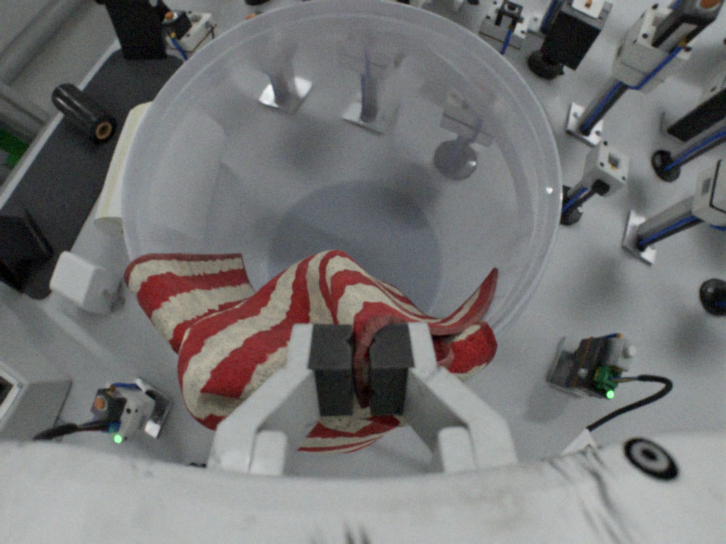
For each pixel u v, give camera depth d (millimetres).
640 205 333
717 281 305
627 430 284
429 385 75
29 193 362
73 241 345
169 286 140
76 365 317
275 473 57
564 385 293
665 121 352
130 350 319
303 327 92
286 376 78
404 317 111
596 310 312
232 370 105
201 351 114
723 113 300
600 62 378
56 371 302
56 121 389
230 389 103
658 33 214
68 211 353
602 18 276
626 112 360
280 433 65
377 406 88
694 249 320
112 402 232
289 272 173
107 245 344
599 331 308
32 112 445
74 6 434
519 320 314
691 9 196
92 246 345
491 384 303
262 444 62
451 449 61
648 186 338
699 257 318
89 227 350
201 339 120
